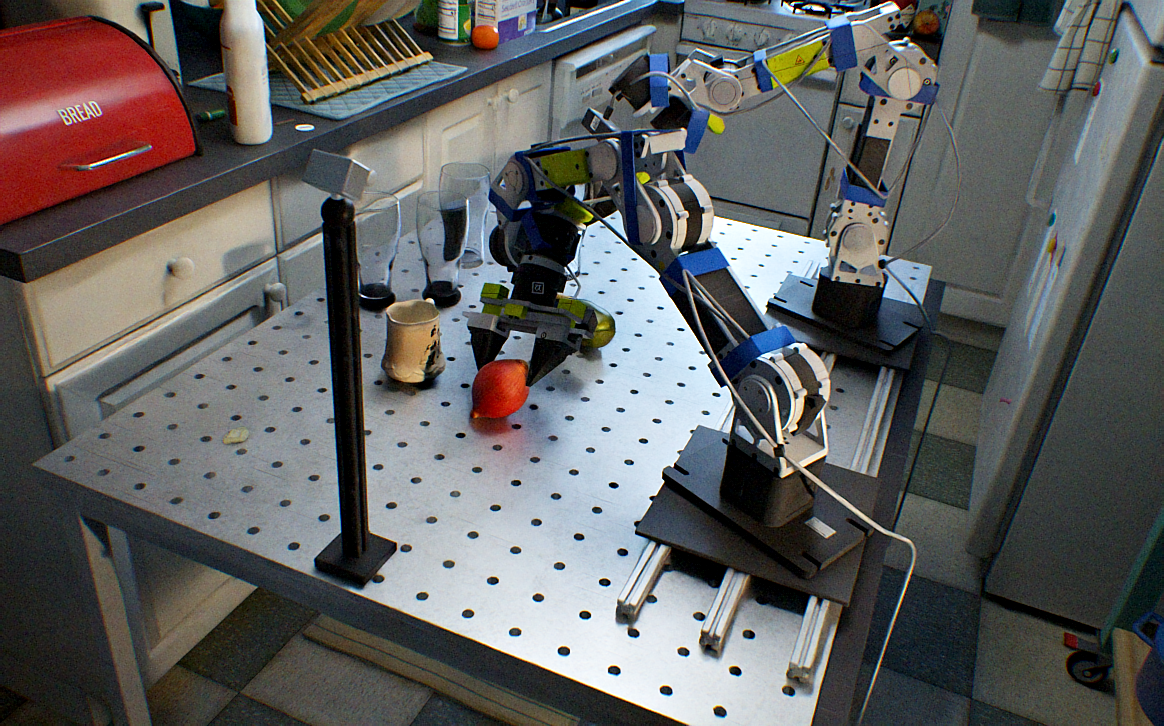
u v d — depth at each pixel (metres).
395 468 1.109
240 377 1.245
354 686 1.728
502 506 1.066
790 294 1.520
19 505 1.369
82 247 1.178
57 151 1.206
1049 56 2.608
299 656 1.776
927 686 1.843
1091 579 1.932
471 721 1.685
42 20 1.537
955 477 2.450
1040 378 1.793
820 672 0.898
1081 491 1.858
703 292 0.999
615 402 1.270
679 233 1.025
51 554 1.394
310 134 1.547
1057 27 2.131
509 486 1.098
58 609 1.460
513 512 1.059
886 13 1.234
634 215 1.044
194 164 1.388
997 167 2.786
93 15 1.500
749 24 2.863
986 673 1.884
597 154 1.065
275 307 1.595
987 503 1.950
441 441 1.162
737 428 1.019
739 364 0.985
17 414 1.267
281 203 1.537
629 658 0.893
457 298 1.468
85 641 1.471
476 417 1.212
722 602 0.943
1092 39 2.003
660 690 0.870
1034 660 1.925
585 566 0.994
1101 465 1.820
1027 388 1.813
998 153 2.768
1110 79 1.842
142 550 1.454
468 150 2.069
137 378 1.357
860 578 1.019
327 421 1.183
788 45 1.310
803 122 2.917
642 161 1.110
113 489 1.035
